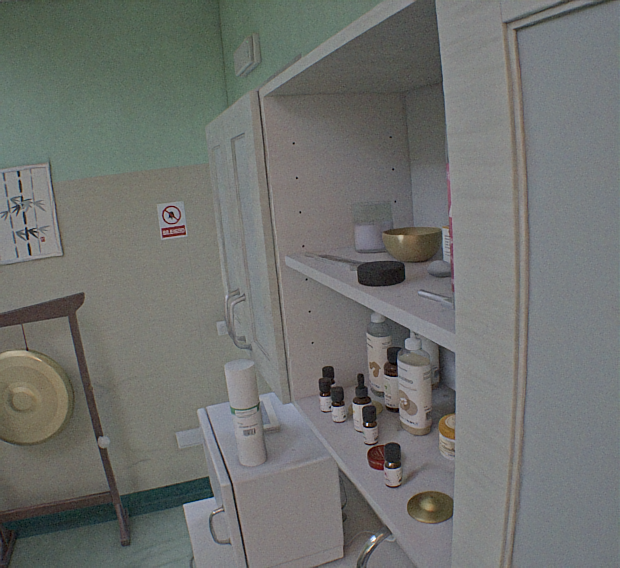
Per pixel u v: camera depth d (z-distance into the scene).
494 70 0.295
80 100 2.463
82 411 2.738
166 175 2.689
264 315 1.044
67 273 2.593
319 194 0.947
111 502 2.883
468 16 0.306
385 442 0.812
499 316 0.333
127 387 2.809
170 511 2.883
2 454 2.609
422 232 0.822
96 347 2.711
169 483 2.993
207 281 2.869
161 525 2.751
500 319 0.333
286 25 1.623
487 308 0.345
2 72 2.296
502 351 0.335
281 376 1.006
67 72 2.412
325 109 0.922
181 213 2.749
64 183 2.509
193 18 2.582
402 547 1.322
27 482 2.684
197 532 1.470
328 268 0.788
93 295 2.661
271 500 1.189
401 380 0.825
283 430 1.373
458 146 0.346
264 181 0.927
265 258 0.956
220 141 1.230
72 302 2.402
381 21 0.450
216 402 3.010
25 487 2.683
